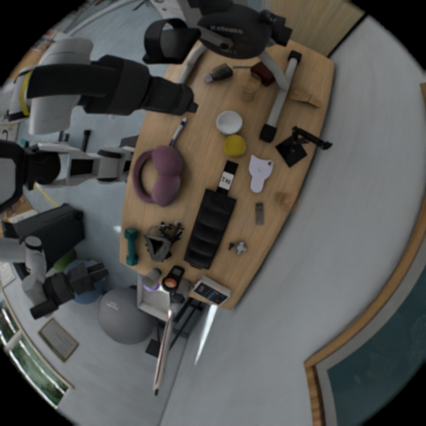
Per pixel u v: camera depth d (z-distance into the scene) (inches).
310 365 5.01
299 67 12.73
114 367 36.61
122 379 32.75
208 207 19.65
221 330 26.62
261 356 10.76
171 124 17.76
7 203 5.27
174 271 22.09
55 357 18.53
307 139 11.24
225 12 3.80
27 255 9.12
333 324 6.13
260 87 14.90
